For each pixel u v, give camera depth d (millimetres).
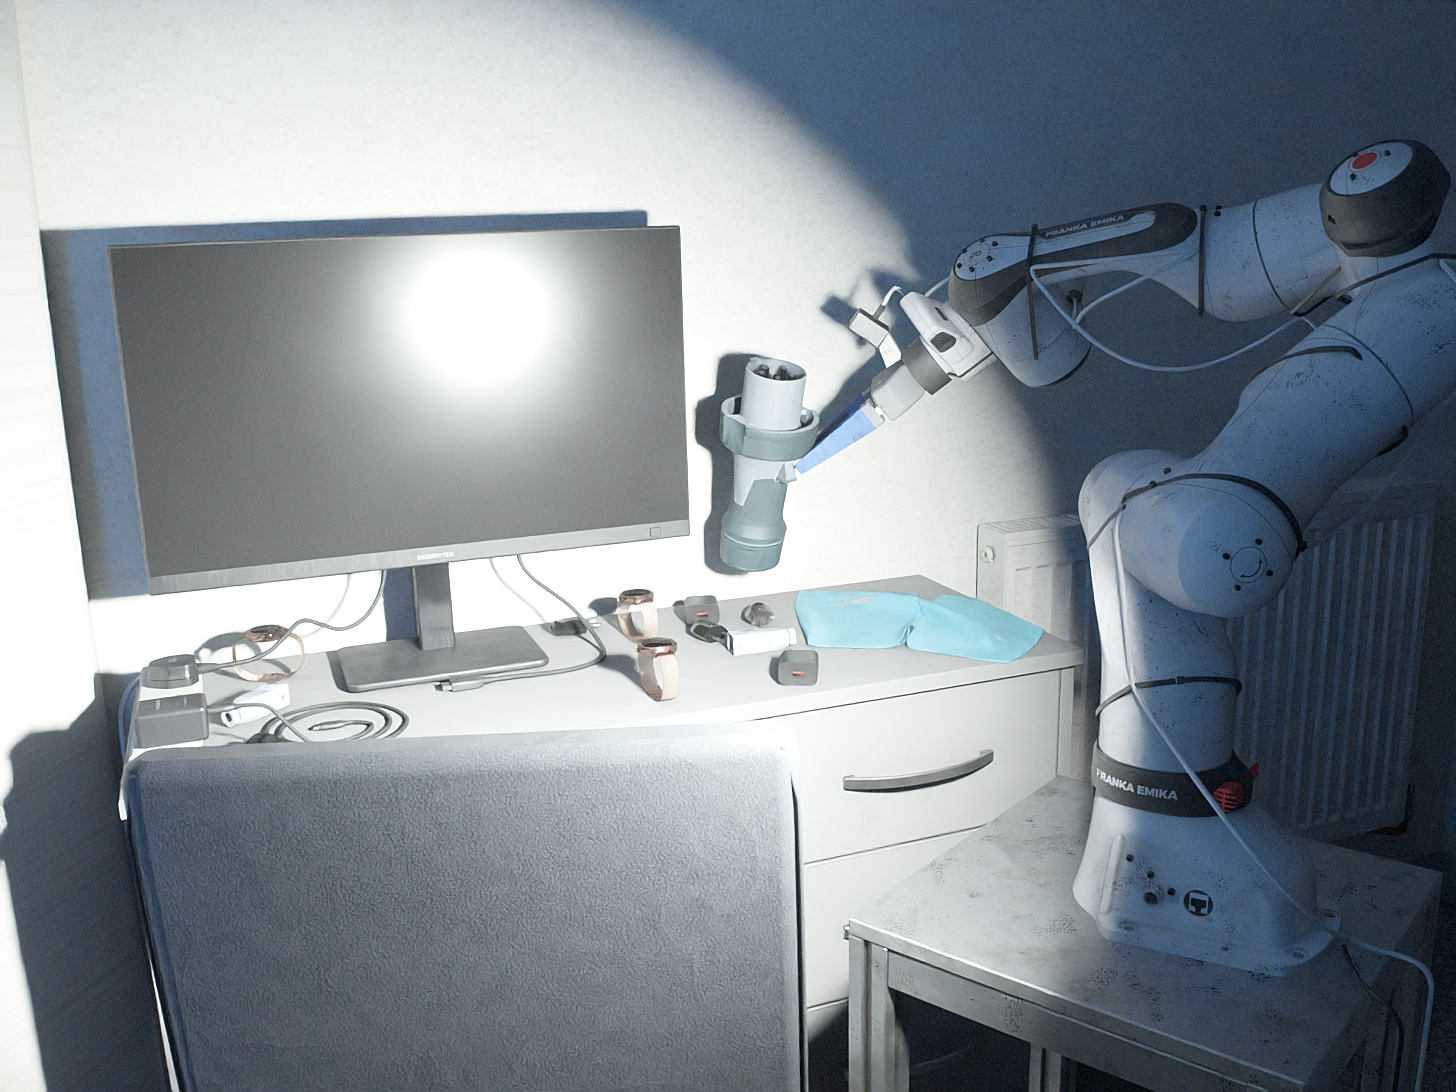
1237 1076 925
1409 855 2383
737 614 1686
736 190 1666
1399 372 1011
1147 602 1105
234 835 804
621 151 1604
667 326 1516
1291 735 2085
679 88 1613
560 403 1490
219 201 1454
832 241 1727
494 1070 885
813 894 1458
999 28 1750
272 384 1375
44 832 1360
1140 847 1085
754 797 819
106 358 1446
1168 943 1065
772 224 1693
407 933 838
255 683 1469
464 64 1518
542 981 860
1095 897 1122
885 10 1687
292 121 1464
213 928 827
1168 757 1072
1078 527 1841
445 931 840
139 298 1311
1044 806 1347
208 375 1350
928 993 1100
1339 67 1965
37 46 1357
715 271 1679
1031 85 1784
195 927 826
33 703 1342
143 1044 1518
